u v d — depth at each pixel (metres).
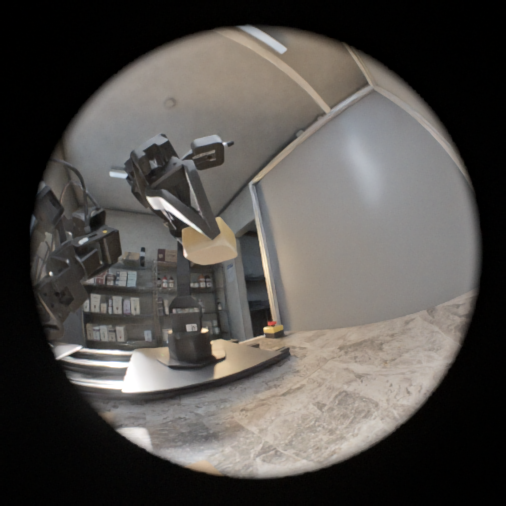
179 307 0.409
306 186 0.756
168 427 0.097
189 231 0.138
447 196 0.228
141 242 2.285
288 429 0.105
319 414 0.121
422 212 0.324
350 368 0.220
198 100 0.981
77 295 0.070
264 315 3.390
